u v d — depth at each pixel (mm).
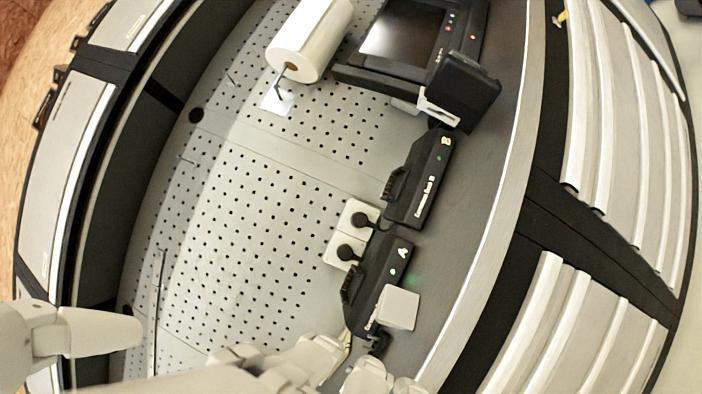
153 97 525
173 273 635
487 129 310
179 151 656
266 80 678
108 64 415
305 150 668
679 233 256
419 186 414
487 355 230
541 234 241
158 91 531
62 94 405
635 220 251
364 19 703
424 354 233
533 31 255
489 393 217
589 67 267
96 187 435
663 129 271
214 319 632
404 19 499
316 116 676
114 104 410
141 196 632
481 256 232
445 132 414
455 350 226
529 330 223
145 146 574
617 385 234
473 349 230
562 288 238
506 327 233
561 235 242
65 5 708
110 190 495
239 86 703
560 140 249
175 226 671
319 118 676
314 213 661
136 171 574
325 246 657
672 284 243
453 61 300
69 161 397
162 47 458
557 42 262
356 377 65
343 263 611
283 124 672
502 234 234
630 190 254
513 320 234
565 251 241
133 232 635
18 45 632
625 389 225
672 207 263
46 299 368
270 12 693
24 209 380
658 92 279
